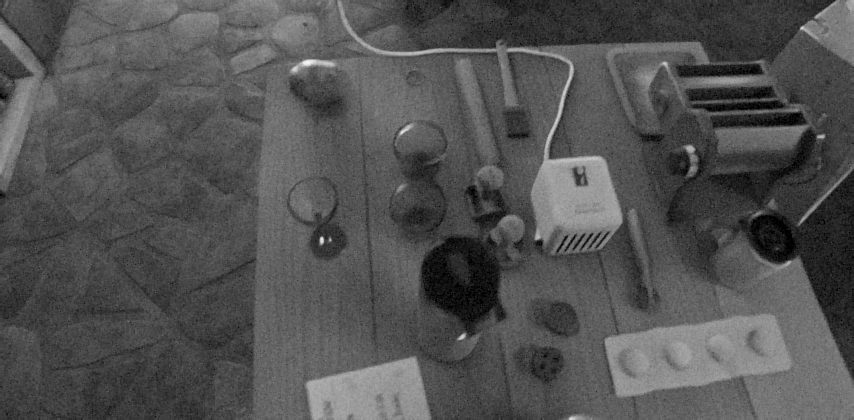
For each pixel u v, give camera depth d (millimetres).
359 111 873
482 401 663
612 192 689
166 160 1775
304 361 686
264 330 704
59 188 1722
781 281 736
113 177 1742
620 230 774
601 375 677
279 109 875
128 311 1526
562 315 705
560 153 836
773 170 736
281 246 761
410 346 696
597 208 677
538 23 2079
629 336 698
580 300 725
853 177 1757
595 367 682
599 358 688
